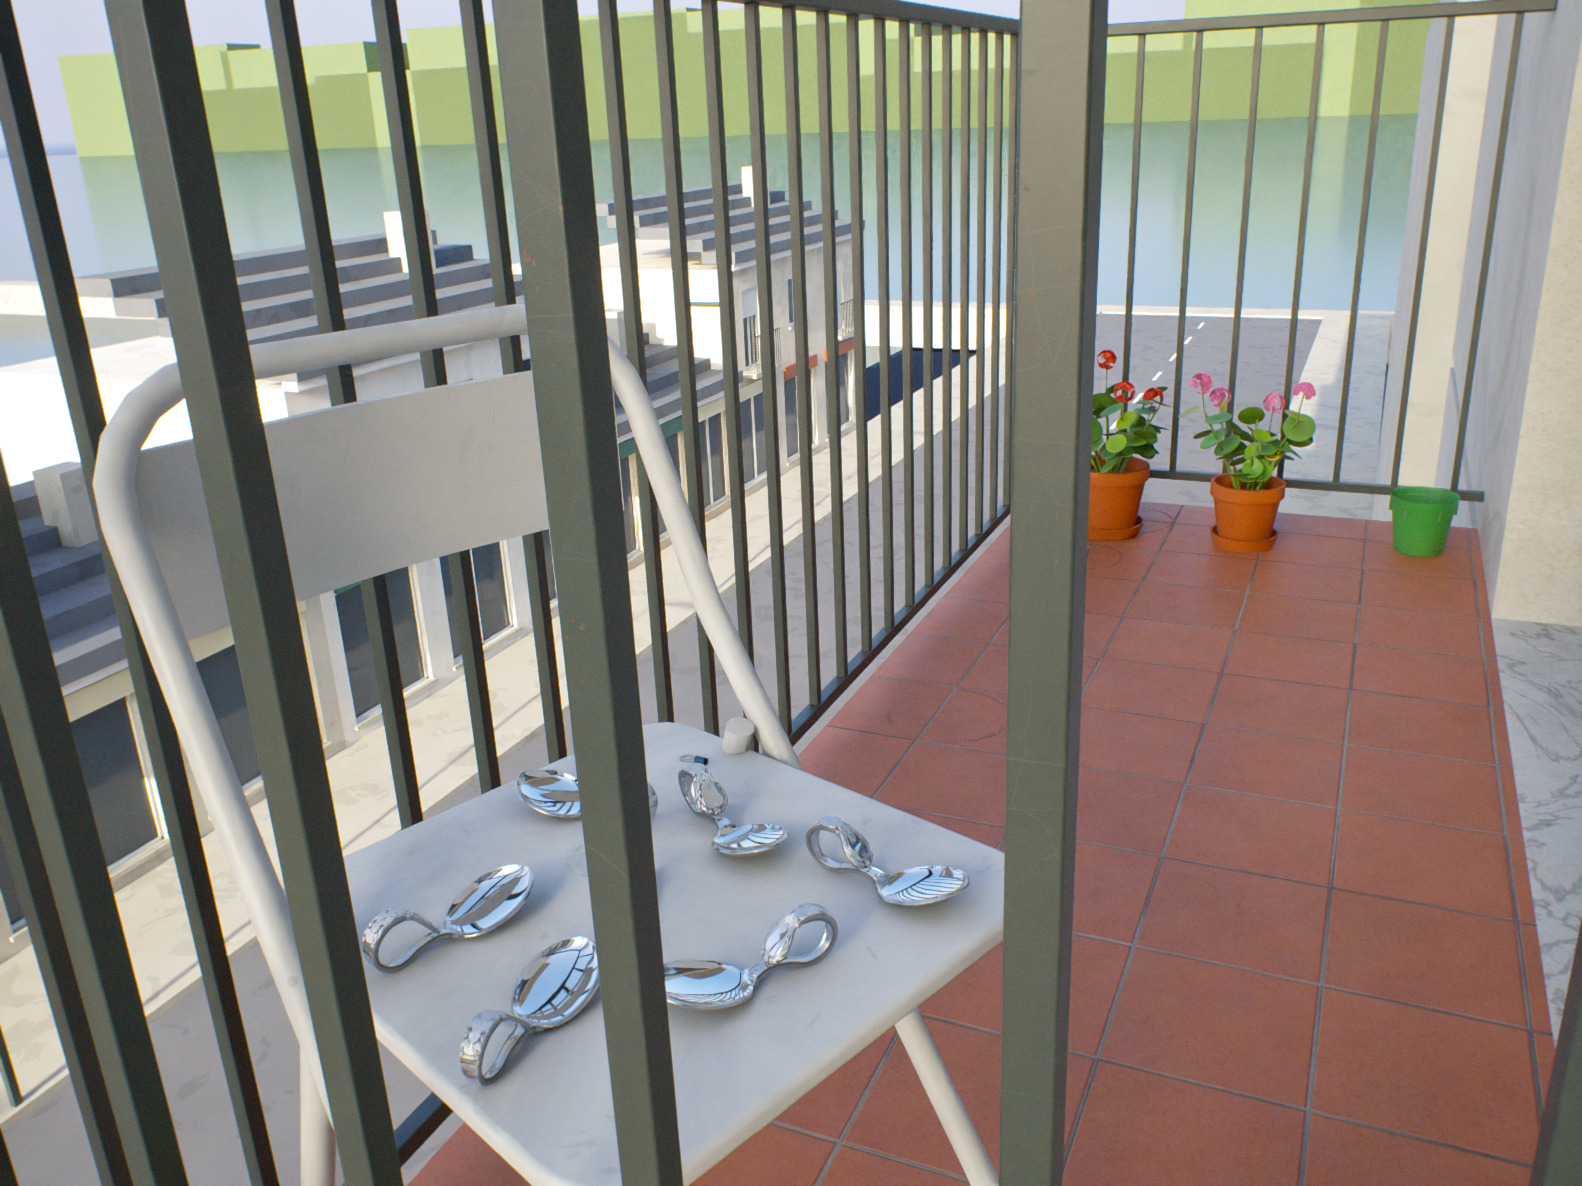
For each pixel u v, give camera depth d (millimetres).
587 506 316
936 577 2392
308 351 822
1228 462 2703
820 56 1689
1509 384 2493
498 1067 664
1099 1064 1302
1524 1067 1275
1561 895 1540
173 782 857
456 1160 1215
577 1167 603
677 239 1392
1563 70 2196
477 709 1157
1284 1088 1261
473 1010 713
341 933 421
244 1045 939
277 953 730
